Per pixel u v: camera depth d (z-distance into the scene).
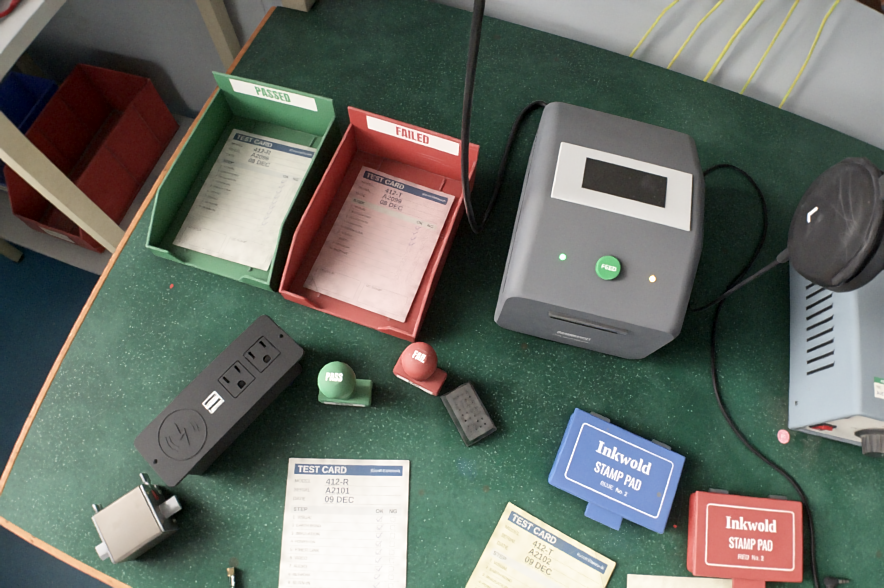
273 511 0.413
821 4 0.507
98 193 0.917
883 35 0.504
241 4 0.785
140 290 0.474
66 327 1.160
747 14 0.555
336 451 0.433
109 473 0.414
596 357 0.475
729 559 0.400
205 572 0.392
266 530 0.407
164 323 0.464
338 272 0.485
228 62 0.848
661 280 0.382
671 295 0.383
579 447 0.428
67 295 1.189
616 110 0.581
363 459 0.432
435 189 0.525
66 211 0.608
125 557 0.368
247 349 0.419
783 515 0.414
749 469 0.444
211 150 0.526
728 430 0.456
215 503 0.412
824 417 0.400
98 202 0.924
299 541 0.405
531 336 0.479
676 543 0.420
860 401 0.367
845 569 0.415
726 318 0.496
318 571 0.398
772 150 0.576
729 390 0.470
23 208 0.939
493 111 0.570
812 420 0.414
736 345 0.486
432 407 0.450
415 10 0.623
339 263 0.488
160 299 0.472
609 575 0.407
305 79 0.574
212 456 0.413
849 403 0.374
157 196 0.463
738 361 0.481
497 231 0.516
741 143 0.576
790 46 0.569
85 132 1.040
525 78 0.591
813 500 0.436
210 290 0.478
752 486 0.439
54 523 0.395
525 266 0.388
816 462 0.449
